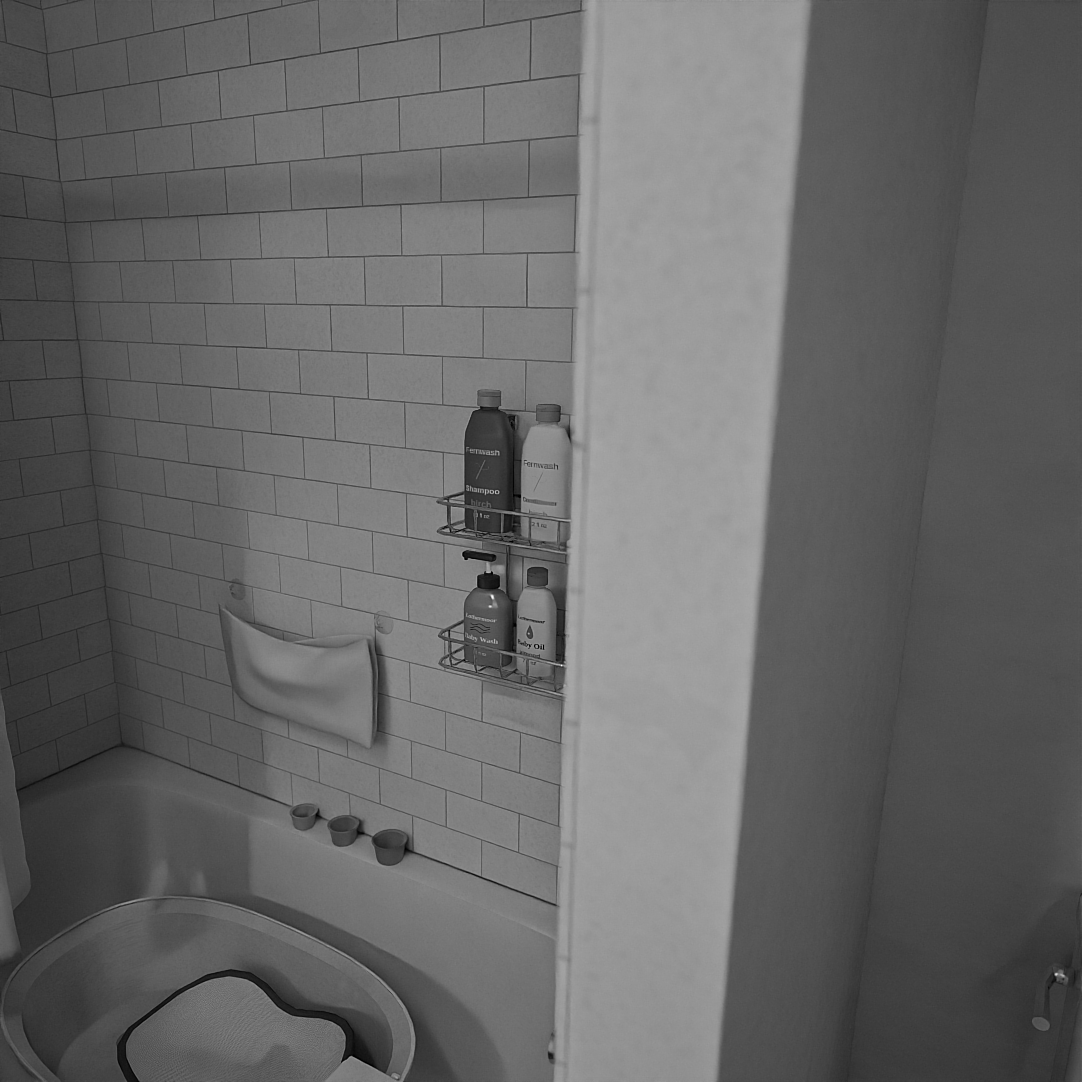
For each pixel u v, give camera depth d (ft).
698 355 1.306
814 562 1.692
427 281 4.417
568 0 3.771
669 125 1.257
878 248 1.832
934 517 3.515
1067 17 2.979
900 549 3.029
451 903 4.967
